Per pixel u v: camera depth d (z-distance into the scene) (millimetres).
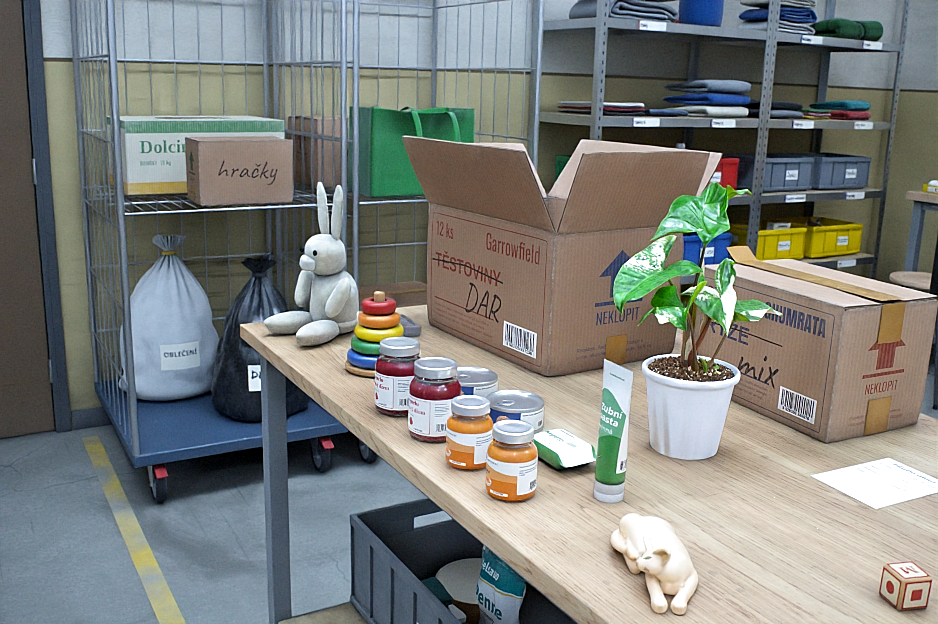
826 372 1260
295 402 3166
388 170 3129
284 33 3432
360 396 1418
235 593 2425
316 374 1518
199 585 2456
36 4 3103
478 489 1104
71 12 3135
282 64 3355
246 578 2501
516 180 1469
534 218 1495
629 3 3843
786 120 4335
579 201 1454
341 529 2796
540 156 4292
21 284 3296
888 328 1271
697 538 995
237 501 2959
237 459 3286
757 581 909
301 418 3164
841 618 845
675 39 4503
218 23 3434
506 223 1578
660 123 3955
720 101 4139
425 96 3930
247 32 3496
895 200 5446
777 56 4907
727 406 1203
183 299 3255
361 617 1954
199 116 3324
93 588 2419
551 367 1530
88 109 3276
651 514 1050
